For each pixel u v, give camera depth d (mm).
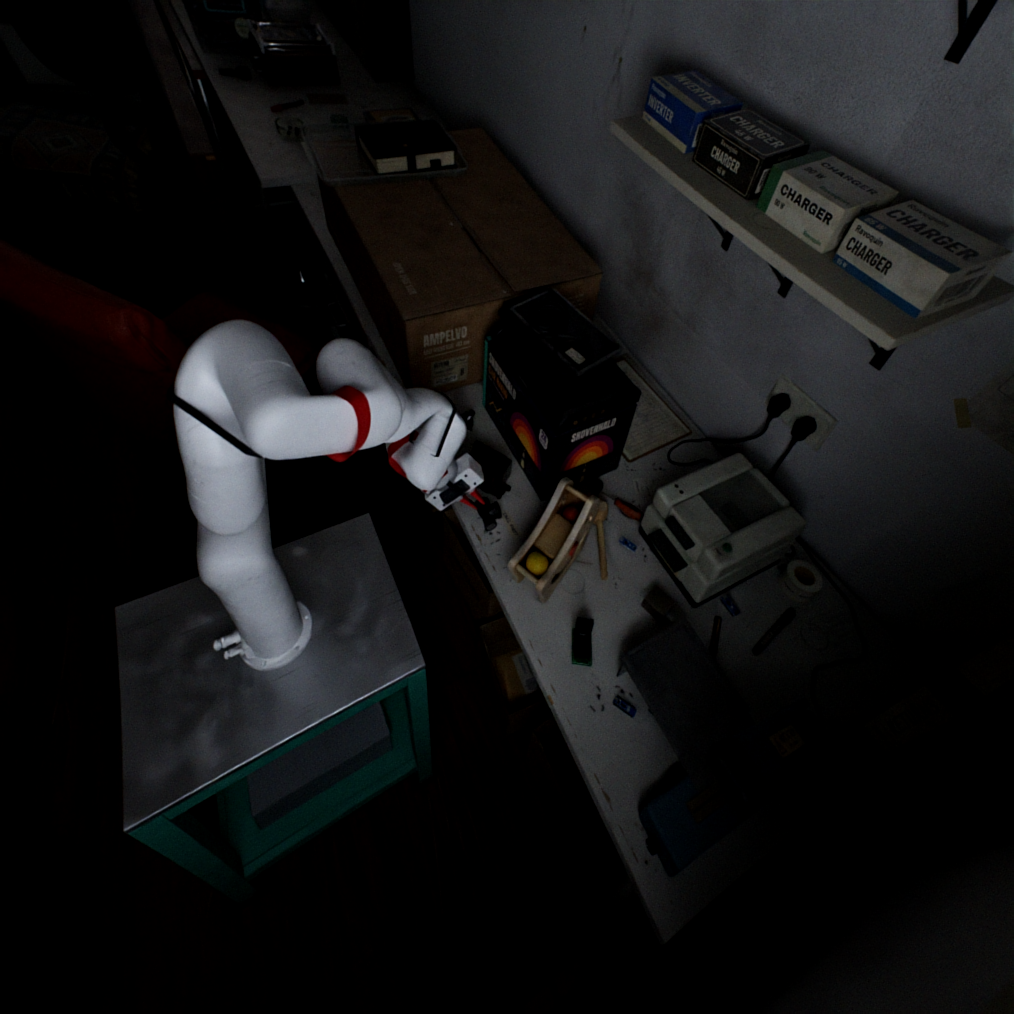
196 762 958
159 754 962
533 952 1439
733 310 1326
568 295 1485
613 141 1543
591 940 1462
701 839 879
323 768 1321
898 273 838
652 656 1031
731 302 1325
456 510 1278
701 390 1487
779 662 1131
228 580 844
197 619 1094
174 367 1450
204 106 3244
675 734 944
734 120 1056
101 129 2599
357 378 721
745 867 927
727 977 1141
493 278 1429
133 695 1012
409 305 1325
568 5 1578
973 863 829
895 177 985
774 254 924
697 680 1014
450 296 1363
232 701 1013
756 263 1242
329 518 1788
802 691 1102
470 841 1548
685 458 1438
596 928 1385
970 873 801
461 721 1717
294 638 1056
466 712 1733
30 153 2439
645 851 921
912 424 1059
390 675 1056
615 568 1220
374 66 2526
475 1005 1382
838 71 1024
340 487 1993
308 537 1216
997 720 1106
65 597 1861
